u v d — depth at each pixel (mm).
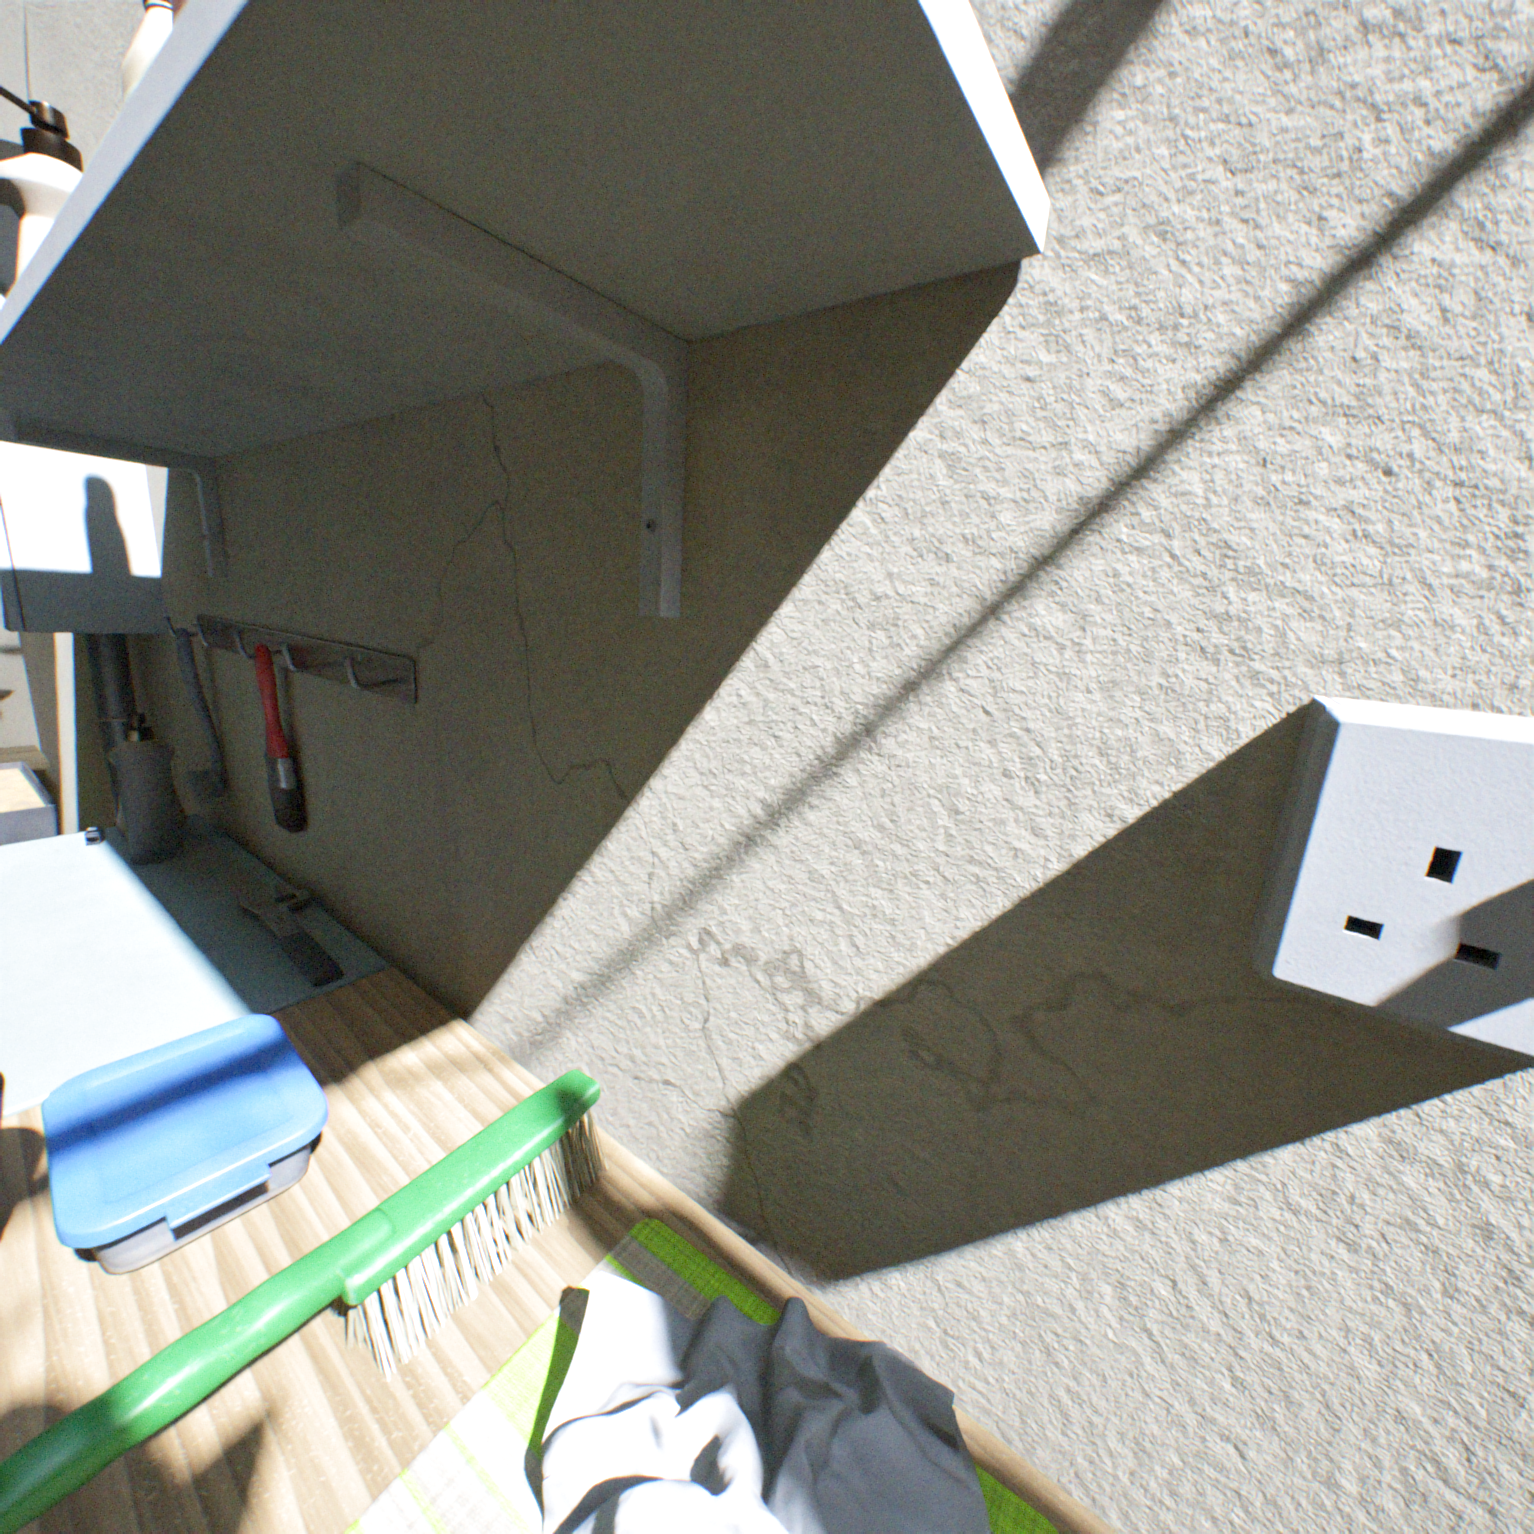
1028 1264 295
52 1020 534
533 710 462
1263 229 199
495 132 190
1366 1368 225
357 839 685
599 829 437
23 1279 341
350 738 658
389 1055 521
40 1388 297
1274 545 208
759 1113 385
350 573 604
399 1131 449
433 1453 283
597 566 400
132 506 954
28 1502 213
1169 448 220
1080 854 256
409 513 525
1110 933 254
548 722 454
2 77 1136
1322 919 183
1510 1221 198
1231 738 222
